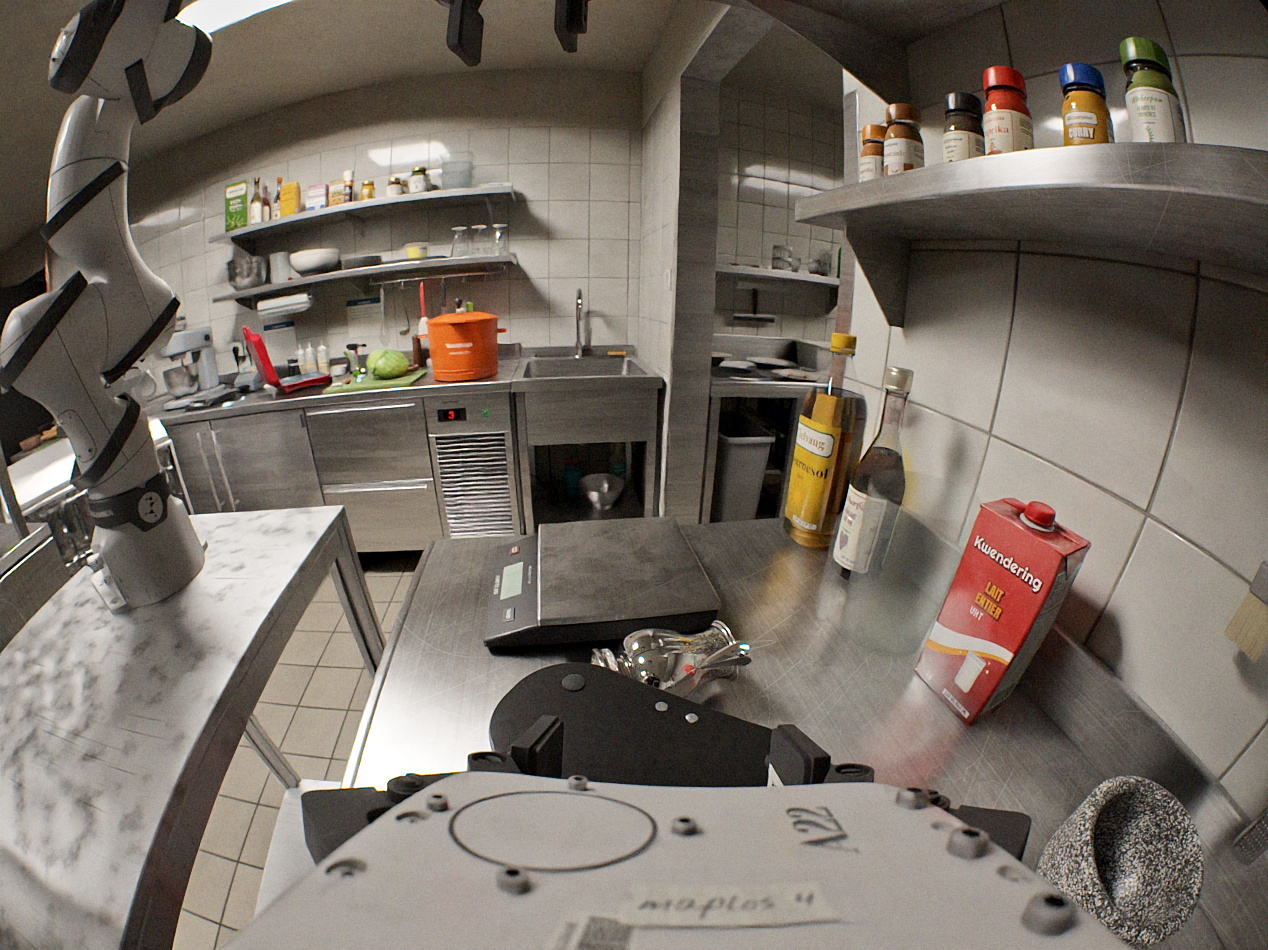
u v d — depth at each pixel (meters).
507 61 1.561
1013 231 0.290
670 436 1.807
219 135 1.405
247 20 0.689
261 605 0.391
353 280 1.822
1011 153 0.185
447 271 2.038
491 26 1.230
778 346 2.458
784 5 0.329
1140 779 0.128
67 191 0.164
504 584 0.487
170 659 0.290
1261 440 0.104
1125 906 0.083
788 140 1.980
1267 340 0.085
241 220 1.545
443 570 0.539
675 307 1.603
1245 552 0.118
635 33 1.358
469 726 0.331
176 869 0.143
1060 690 0.279
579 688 0.200
